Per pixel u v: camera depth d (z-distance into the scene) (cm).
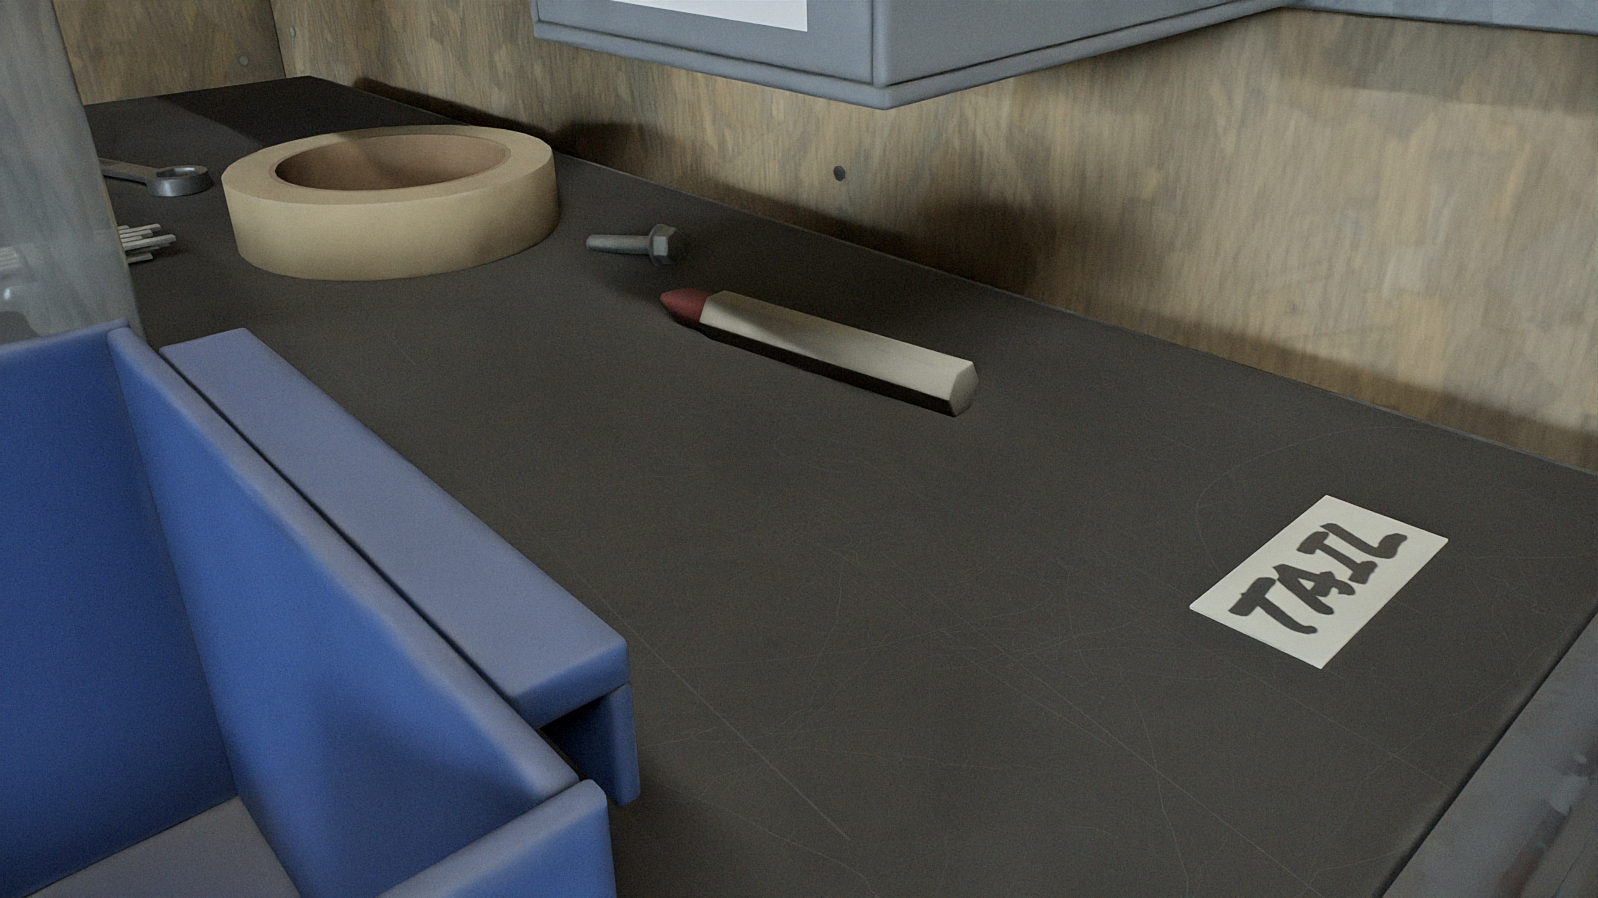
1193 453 26.8
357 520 10.1
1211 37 32.8
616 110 53.7
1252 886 16.0
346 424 11.7
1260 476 25.9
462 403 29.4
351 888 12.6
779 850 16.6
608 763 9.0
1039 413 28.7
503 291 36.3
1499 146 28.6
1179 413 28.6
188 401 12.2
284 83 64.9
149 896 15.6
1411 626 21.1
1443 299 30.6
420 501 10.3
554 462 26.6
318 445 11.3
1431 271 30.6
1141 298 37.0
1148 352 31.9
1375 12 28.4
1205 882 16.1
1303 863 16.4
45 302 35.7
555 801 7.2
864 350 29.4
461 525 10.0
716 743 18.5
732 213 43.3
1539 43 27.4
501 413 28.8
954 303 35.2
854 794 17.5
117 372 14.0
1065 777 17.8
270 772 14.3
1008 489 25.4
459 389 30.1
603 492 25.4
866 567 22.8
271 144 52.8
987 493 25.3
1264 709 19.2
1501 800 18.0
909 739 18.6
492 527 24.2
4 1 67.5
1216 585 22.1
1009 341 32.6
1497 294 29.7
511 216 38.7
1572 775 18.5
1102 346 32.2
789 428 28.0
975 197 40.5
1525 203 28.6
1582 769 18.6
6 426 13.6
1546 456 30.0
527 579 9.3
